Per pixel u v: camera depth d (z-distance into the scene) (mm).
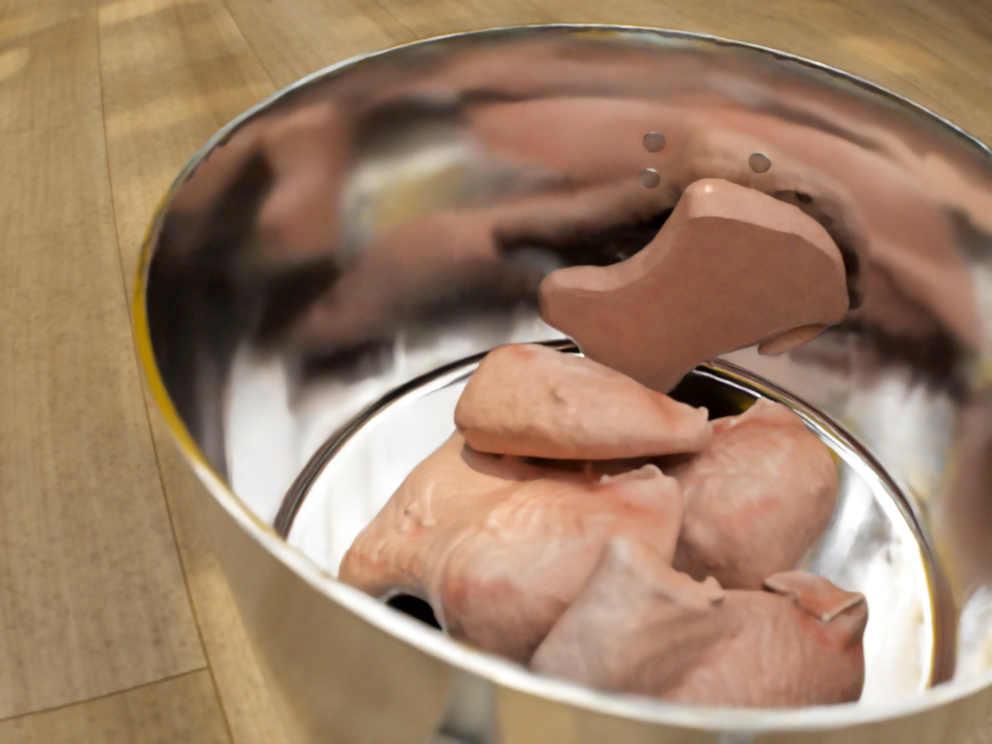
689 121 470
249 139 352
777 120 450
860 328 483
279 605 220
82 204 741
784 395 551
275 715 392
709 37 438
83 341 595
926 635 418
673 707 160
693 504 372
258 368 404
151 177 774
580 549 345
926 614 428
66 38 1124
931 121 388
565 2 1171
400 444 521
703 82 453
